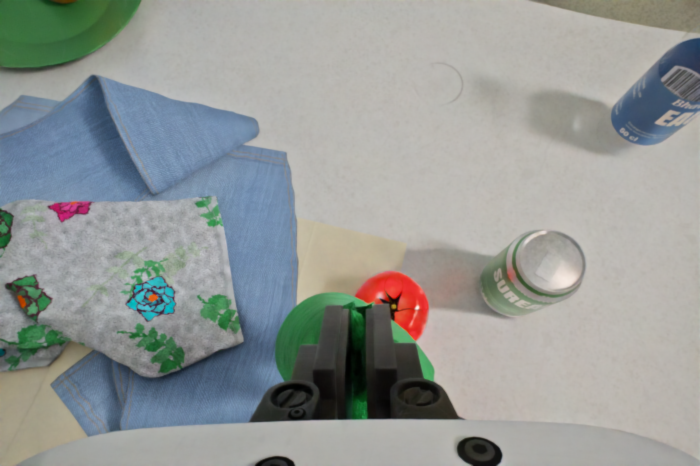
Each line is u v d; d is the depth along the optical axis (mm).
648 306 514
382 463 63
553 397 487
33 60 564
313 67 591
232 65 590
